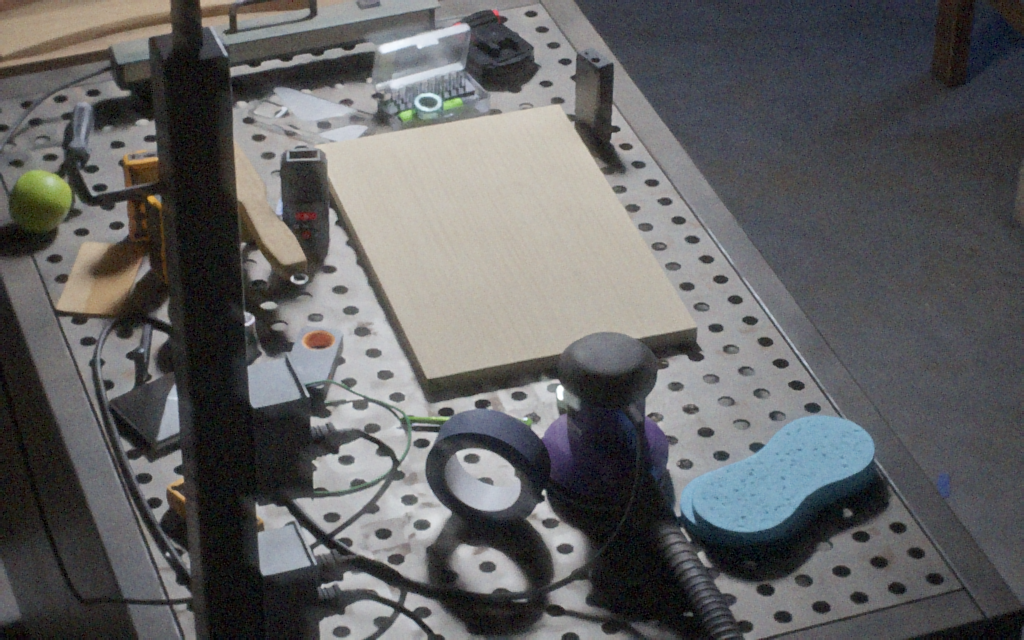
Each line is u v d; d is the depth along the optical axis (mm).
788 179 4840
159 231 3096
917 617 2722
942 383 4398
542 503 2850
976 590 2753
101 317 3089
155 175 3156
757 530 2775
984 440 4289
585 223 3204
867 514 2841
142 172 3147
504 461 2902
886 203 4785
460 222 3204
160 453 2907
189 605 2807
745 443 2928
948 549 2800
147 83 3420
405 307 3076
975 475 4223
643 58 5145
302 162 3113
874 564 2874
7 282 3138
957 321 4525
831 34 5217
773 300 3124
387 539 2805
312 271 3160
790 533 2818
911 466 2900
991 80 5096
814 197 4798
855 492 2861
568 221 3207
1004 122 4987
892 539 2812
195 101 2094
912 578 2767
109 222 3232
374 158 3305
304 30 3424
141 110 3418
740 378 3014
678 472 2891
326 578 2434
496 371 3001
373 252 3156
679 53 5159
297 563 2400
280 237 3079
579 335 3039
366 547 2795
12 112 3412
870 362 4438
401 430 2940
